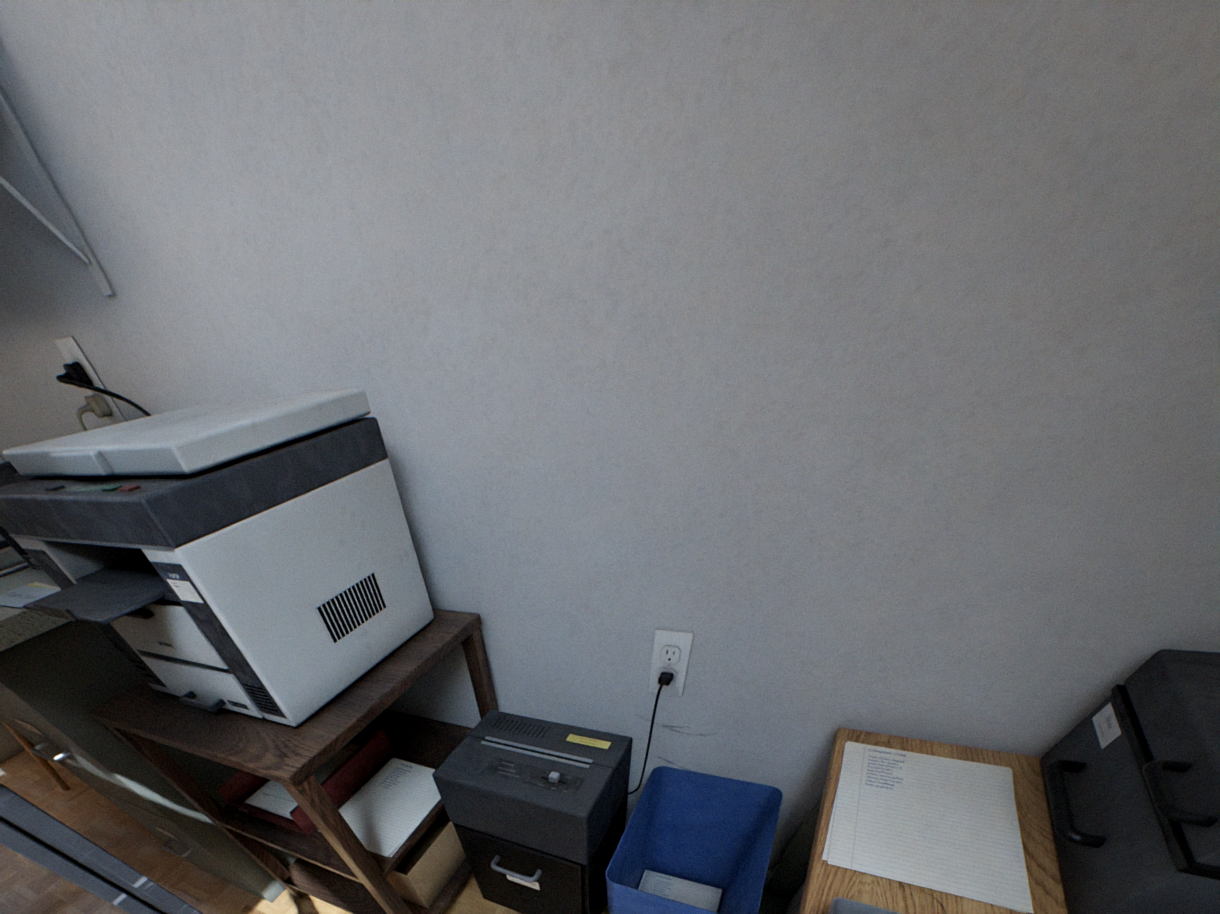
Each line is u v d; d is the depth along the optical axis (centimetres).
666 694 80.8
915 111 35.0
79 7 50.8
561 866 84.1
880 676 64.0
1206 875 37.7
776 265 42.4
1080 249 36.1
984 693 60.3
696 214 42.3
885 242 39.2
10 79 58.1
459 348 57.2
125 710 75.8
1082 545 47.1
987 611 54.0
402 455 70.1
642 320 48.5
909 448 47.1
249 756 63.0
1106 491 43.9
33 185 65.6
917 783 61.2
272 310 63.4
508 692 98.3
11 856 153.5
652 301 47.3
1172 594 47.0
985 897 49.9
